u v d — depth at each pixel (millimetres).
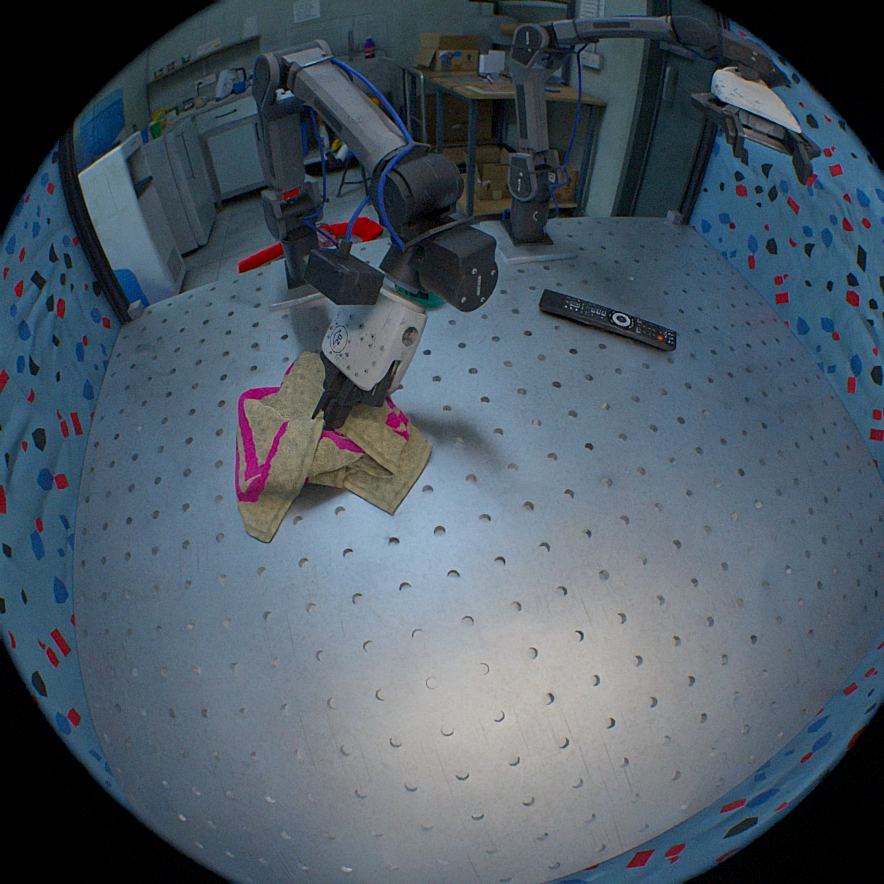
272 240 2052
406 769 321
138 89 1305
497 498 484
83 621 358
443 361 596
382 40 2016
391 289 445
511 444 523
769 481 495
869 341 473
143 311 680
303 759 318
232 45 1463
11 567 241
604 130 1614
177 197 1698
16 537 273
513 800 301
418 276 408
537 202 677
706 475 501
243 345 616
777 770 235
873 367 478
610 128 1568
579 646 392
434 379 586
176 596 401
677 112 1231
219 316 659
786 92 362
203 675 355
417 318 421
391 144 323
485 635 400
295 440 437
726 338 651
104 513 449
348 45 1933
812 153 214
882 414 473
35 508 336
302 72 307
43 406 390
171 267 1700
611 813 283
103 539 428
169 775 269
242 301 679
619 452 519
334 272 343
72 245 445
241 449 469
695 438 533
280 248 1889
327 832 276
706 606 408
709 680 359
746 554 439
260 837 247
